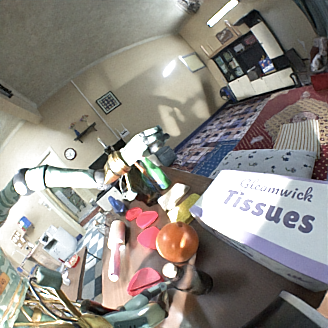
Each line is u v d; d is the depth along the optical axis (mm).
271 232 96
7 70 717
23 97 1450
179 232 192
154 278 193
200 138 2928
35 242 2102
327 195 61
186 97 3249
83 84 2351
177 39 2936
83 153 2569
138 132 2934
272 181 140
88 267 1492
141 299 110
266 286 84
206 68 3386
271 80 1887
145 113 2934
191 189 382
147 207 464
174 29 2656
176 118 3216
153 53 2778
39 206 2277
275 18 763
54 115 2227
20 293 94
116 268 245
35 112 1846
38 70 1288
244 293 96
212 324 79
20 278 134
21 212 2079
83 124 2493
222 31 1824
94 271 1345
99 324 56
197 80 3314
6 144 1798
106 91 2560
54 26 754
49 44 1000
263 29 1081
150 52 2747
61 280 74
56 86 2070
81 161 2572
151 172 465
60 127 2317
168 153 2736
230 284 120
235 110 2866
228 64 2491
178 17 2069
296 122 591
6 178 1874
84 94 2400
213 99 3573
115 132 2759
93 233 2460
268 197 129
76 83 2288
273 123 797
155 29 2300
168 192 426
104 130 2670
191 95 3295
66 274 1037
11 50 525
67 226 2560
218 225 153
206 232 229
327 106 365
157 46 2778
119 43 2192
